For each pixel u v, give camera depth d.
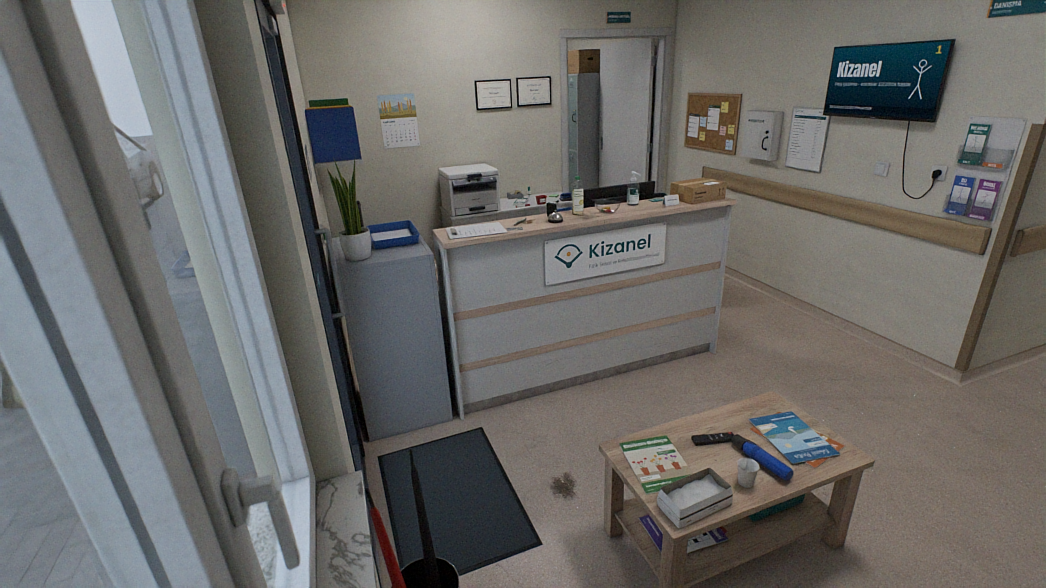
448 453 2.715
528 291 2.877
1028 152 2.599
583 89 6.041
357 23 3.961
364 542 1.136
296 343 1.175
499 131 4.642
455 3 4.157
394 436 2.871
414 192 4.558
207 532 0.505
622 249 2.991
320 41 3.915
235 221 0.943
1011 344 3.166
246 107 0.984
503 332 2.910
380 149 4.334
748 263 4.553
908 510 2.255
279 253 1.095
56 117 0.364
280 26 2.223
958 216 2.945
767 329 3.828
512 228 2.733
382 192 4.460
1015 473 2.425
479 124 4.557
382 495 2.468
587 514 2.310
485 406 3.060
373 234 2.944
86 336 0.383
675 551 1.703
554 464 2.612
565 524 2.265
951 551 2.061
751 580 1.982
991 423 2.757
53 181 0.346
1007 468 2.456
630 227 2.959
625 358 3.305
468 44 4.298
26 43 0.343
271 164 1.032
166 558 0.466
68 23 0.386
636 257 3.046
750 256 4.516
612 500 2.106
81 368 0.389
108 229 0.410
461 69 4.346
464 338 2.834
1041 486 2.346
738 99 4.320
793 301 4.155
